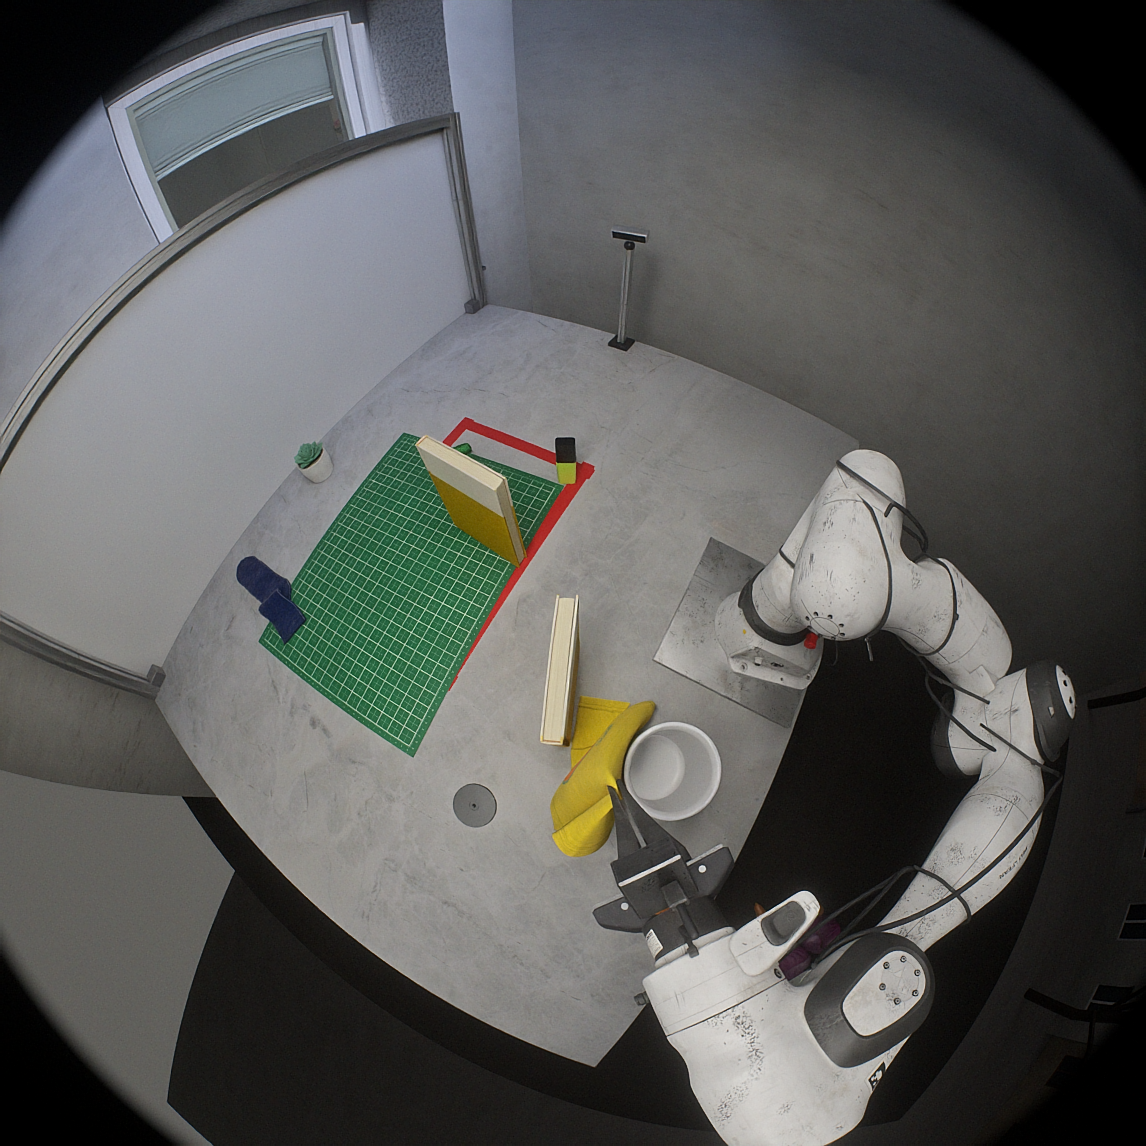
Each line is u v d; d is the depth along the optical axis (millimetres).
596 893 533
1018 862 167
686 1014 147
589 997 452
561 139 793
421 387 970
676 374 989
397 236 728
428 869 540
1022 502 916
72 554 350
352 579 740
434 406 936
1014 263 413
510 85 606
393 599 724
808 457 884
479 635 703
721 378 991
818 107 406
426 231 790
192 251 326
